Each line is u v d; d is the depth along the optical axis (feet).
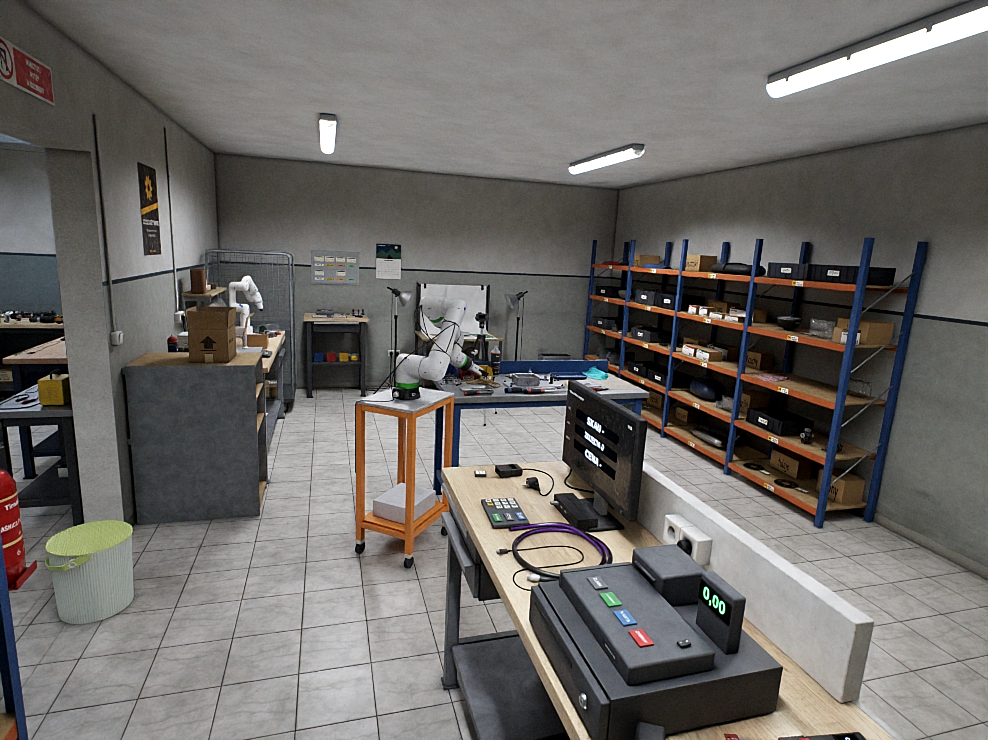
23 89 7.633
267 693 7.587
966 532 11.727
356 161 20.957
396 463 15.814
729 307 17.614
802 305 15.687
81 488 10.888
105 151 10.481
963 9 6.338
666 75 9.361
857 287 12.157
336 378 23.628
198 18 7.954
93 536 8.983
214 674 7.870
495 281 24.681
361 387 22.478
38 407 10.841
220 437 11.876
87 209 9.990
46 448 13.880
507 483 7.009
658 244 22.437
